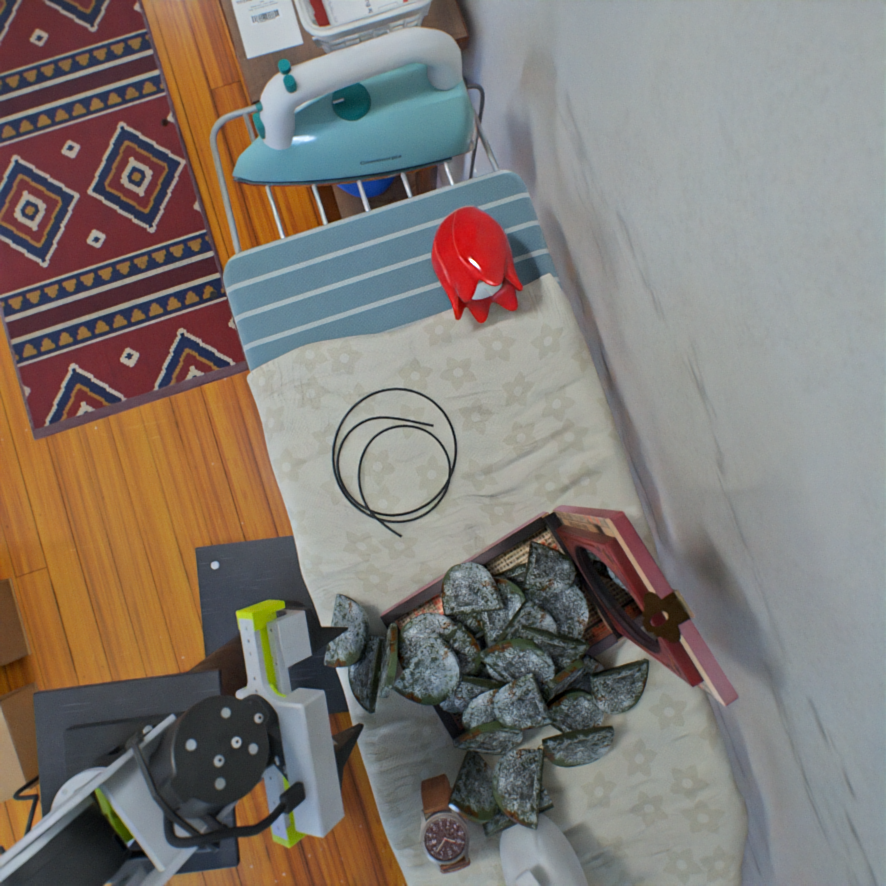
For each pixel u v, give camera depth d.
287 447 0.665
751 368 0.475
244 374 1.584
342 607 0.635
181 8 1.661
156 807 0.361
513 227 0.691
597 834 0.638
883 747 0.461
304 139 0.641
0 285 1.594
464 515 0.663
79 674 1.523
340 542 0.660
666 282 0.565
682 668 0.428
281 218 1.616
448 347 0.677
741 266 0.446
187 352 1.582
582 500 0.665
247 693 0.485
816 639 0.505
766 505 0.517
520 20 0.707
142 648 1.529
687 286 0.530
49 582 1.541
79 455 1.566
